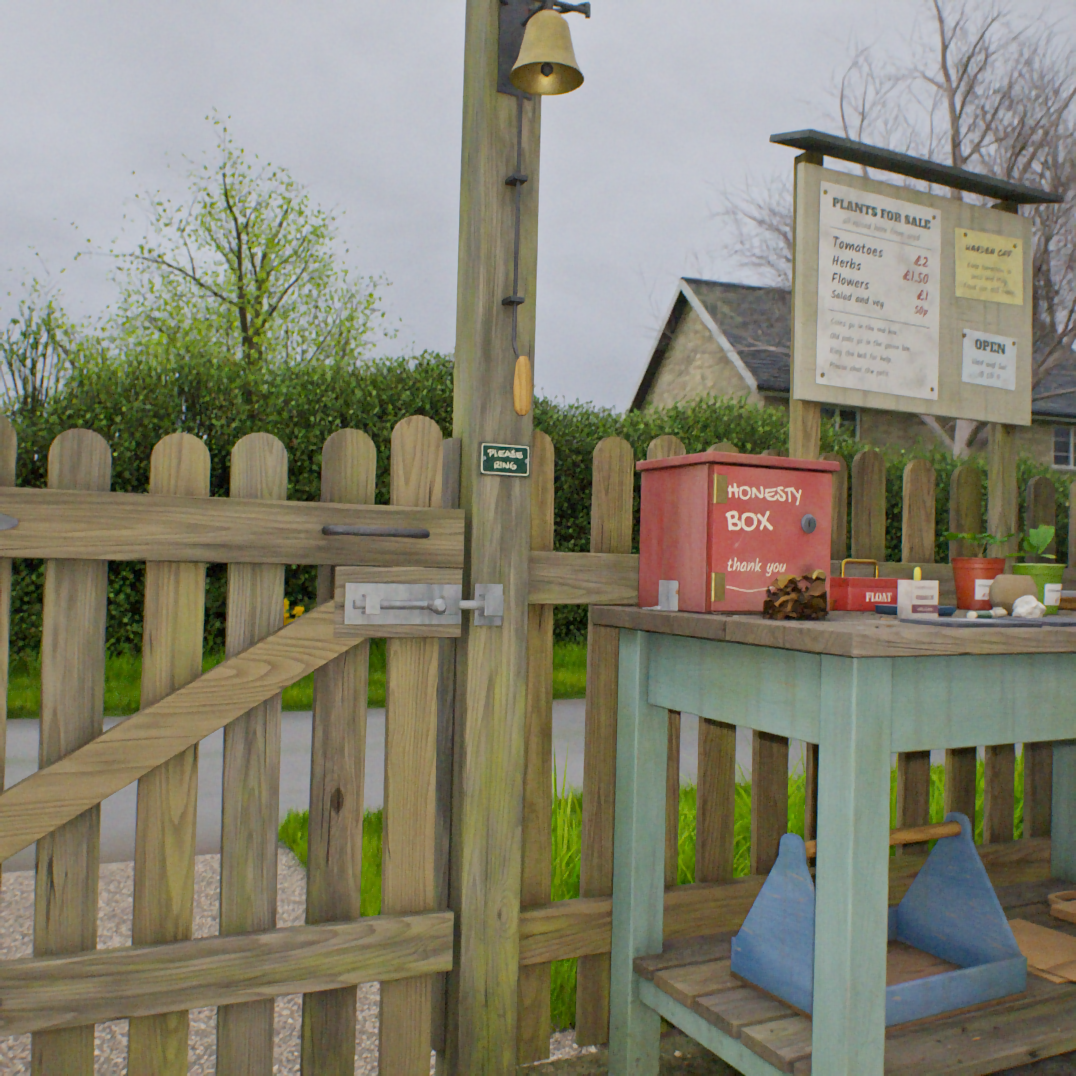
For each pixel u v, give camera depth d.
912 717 1.258
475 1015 1.631
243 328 13.276
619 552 1.844
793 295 1.961
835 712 1.239
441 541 1.617
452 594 1.620
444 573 1.619
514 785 1.665
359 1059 1.841
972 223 2.104
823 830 1.249
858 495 2.085
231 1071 1.496
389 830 1.604
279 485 1.539
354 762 1.582
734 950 1.552
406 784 1.617
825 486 1.607
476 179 1.678
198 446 1.490
